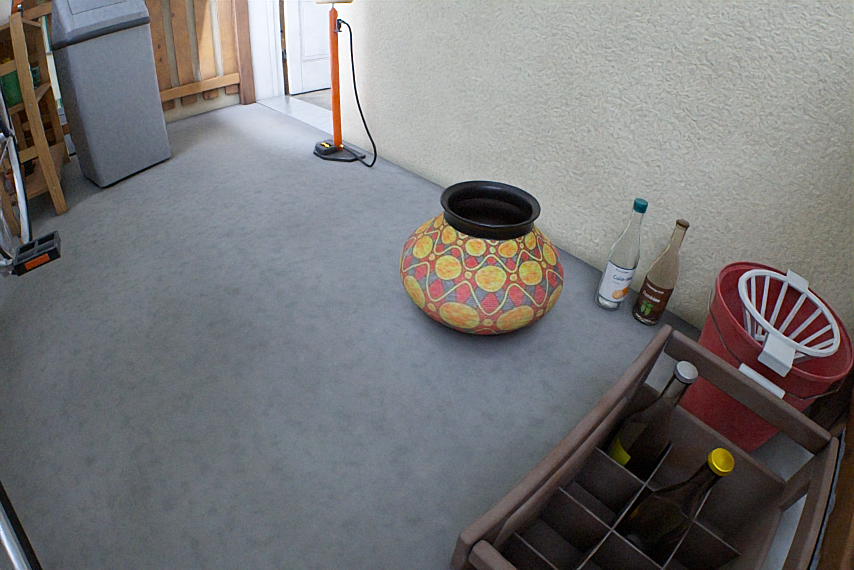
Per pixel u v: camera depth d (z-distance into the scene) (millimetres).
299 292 936
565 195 1036
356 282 971
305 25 2227
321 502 560
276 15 2124
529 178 1103
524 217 809
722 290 645
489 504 568
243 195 1317
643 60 734
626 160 867
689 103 700
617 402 413
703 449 482
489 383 752
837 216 537
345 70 1531
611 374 768
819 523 251
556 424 681
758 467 416
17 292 882
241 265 1011
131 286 929
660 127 772
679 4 618
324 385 735
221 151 1658
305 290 943
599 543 416
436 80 1207
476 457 632
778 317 641
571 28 822
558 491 482
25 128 1450
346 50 1475
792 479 373
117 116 1314
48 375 680
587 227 1022
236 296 917
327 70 2481
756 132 616
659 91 739
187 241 1094
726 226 738
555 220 1092
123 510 499
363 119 1411
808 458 569
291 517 537
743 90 602
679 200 804
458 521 546
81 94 1149
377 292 945
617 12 724
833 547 295
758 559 319
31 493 473
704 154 720
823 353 439
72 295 888
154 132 1483
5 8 770
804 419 352
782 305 631
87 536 448
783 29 486
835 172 515
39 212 1267
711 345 585
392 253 1068
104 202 1305
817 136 520
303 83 2429
